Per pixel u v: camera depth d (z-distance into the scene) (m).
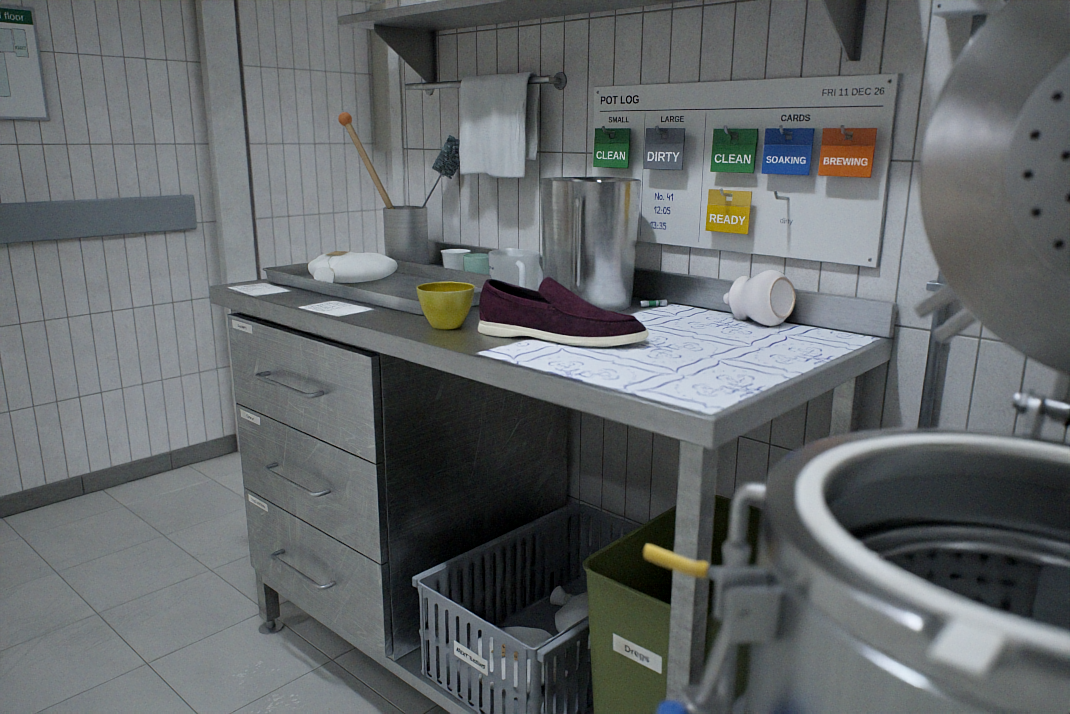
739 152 1.490
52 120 2.514
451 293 1.377
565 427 1.906
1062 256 0.740
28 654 1.929
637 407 1.055
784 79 1.425
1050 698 0.424
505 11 1.676
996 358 1.290
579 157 1.778
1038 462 0.722
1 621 2.058
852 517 0.722
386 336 1.397
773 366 1.202
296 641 1.985
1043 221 0.747
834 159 1.368
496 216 1.984
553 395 1.154
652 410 1.040
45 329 2.605
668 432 1.029
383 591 1.583
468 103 1.871
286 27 3.013
